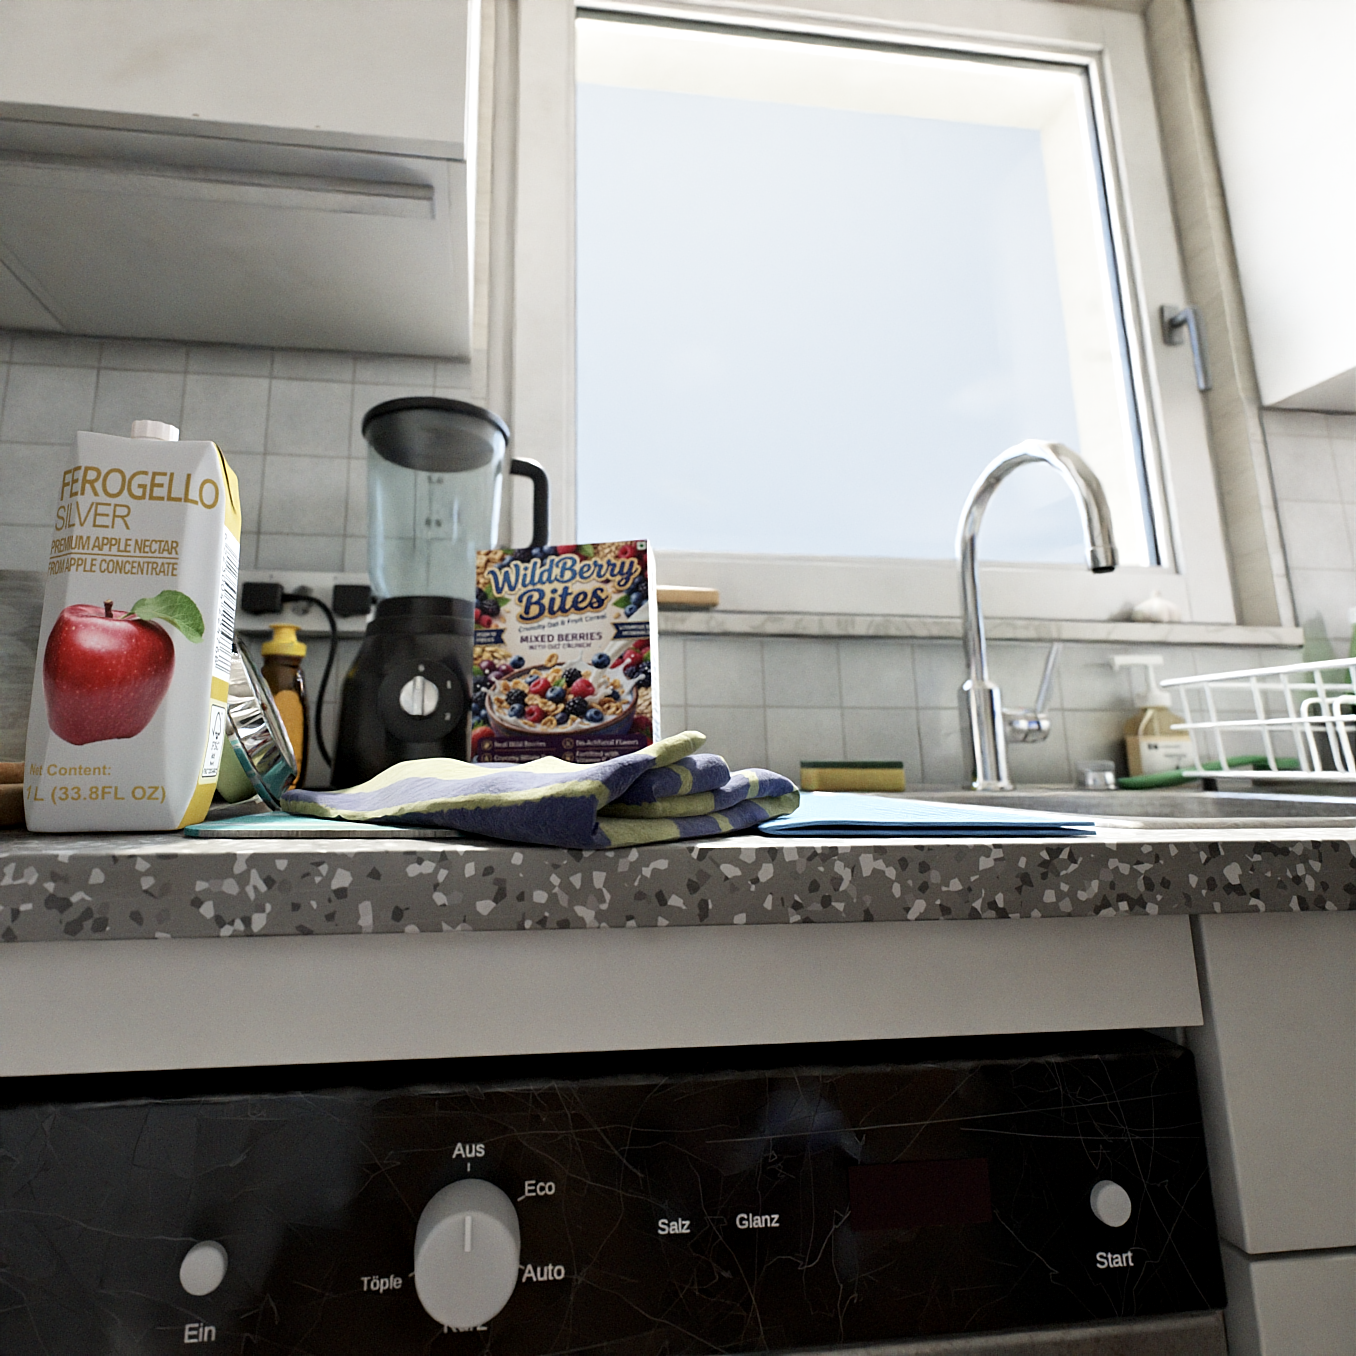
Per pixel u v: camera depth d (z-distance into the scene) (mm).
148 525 368
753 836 344
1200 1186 335
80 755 345
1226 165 1180
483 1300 276
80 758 345
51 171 656
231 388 943
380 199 688
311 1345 286
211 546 381
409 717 647
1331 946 358
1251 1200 333
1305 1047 348
